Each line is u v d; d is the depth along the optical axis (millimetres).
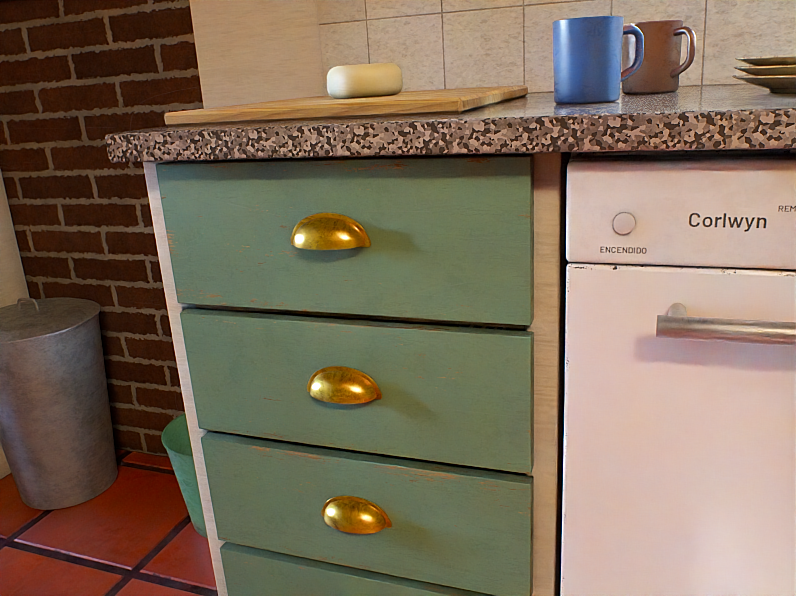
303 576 1013
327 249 799
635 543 807
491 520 870
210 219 874
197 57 1479
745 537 758
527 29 1228
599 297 732
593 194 697
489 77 1277
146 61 1525
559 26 806
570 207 709
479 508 871
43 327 1537
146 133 822
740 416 719
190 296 923
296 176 814
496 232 752
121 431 1917
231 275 890
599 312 737
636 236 695
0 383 1536
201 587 1385
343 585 992
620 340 738
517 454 828
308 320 877
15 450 1609
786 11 1086
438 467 885
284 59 1413
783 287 666
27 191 1764
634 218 690
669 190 671
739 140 608
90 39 1557
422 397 849
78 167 1682
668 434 752
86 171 1677
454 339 810
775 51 1108
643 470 775
